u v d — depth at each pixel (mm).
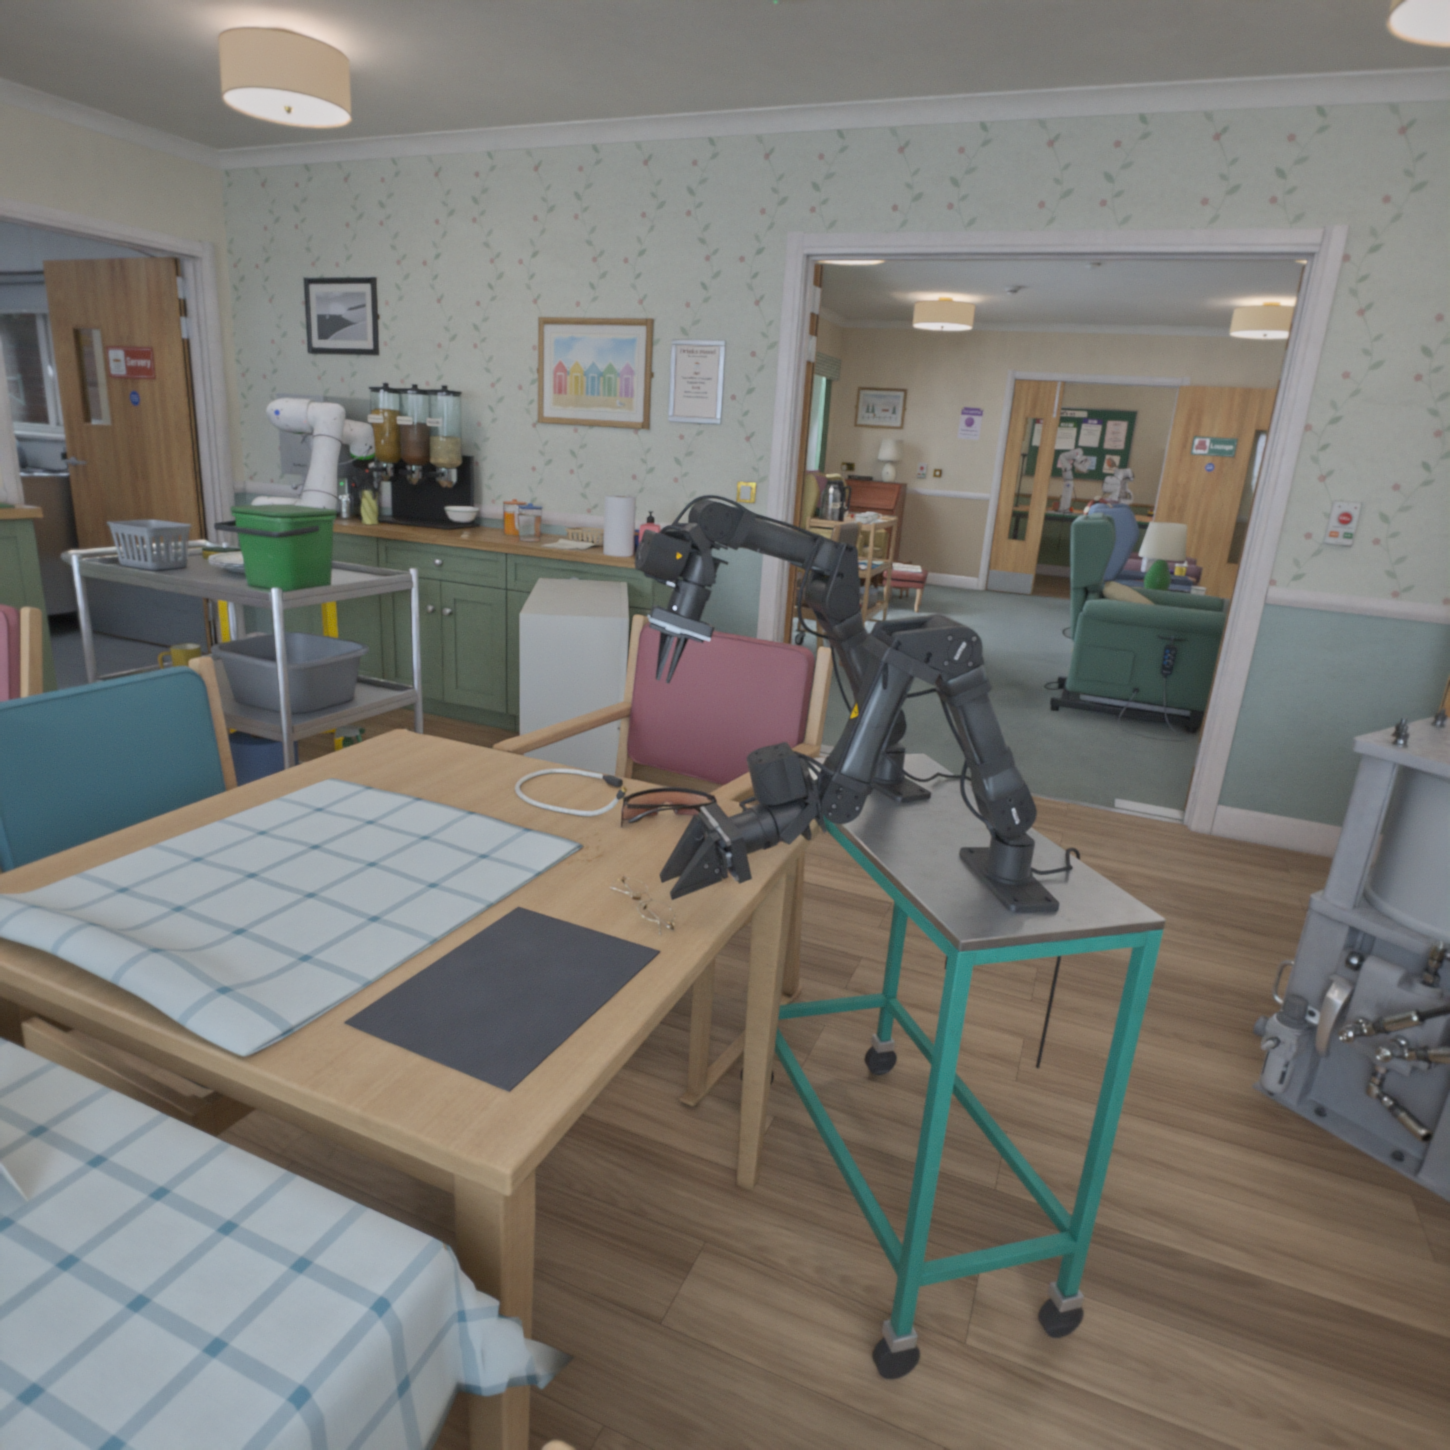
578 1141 1857
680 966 1124
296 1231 719
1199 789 3598
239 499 5105
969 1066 2160
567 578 3924
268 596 2279
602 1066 940
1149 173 3169
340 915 1174
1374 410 3090
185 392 4841
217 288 4763
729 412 3957
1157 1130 1986
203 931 1115
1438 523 3099
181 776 1647
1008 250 3387
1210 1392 1422
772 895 1570
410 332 4468
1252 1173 1878
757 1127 1716
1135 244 3225
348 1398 625
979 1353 1466
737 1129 1917
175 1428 572
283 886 1233
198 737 1678
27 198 3886
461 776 1677
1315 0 2426
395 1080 899
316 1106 876
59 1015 1102
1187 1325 1534
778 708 2160
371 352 4561
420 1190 1712
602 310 4063
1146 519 9862
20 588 3736
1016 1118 1998
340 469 4469
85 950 1015
